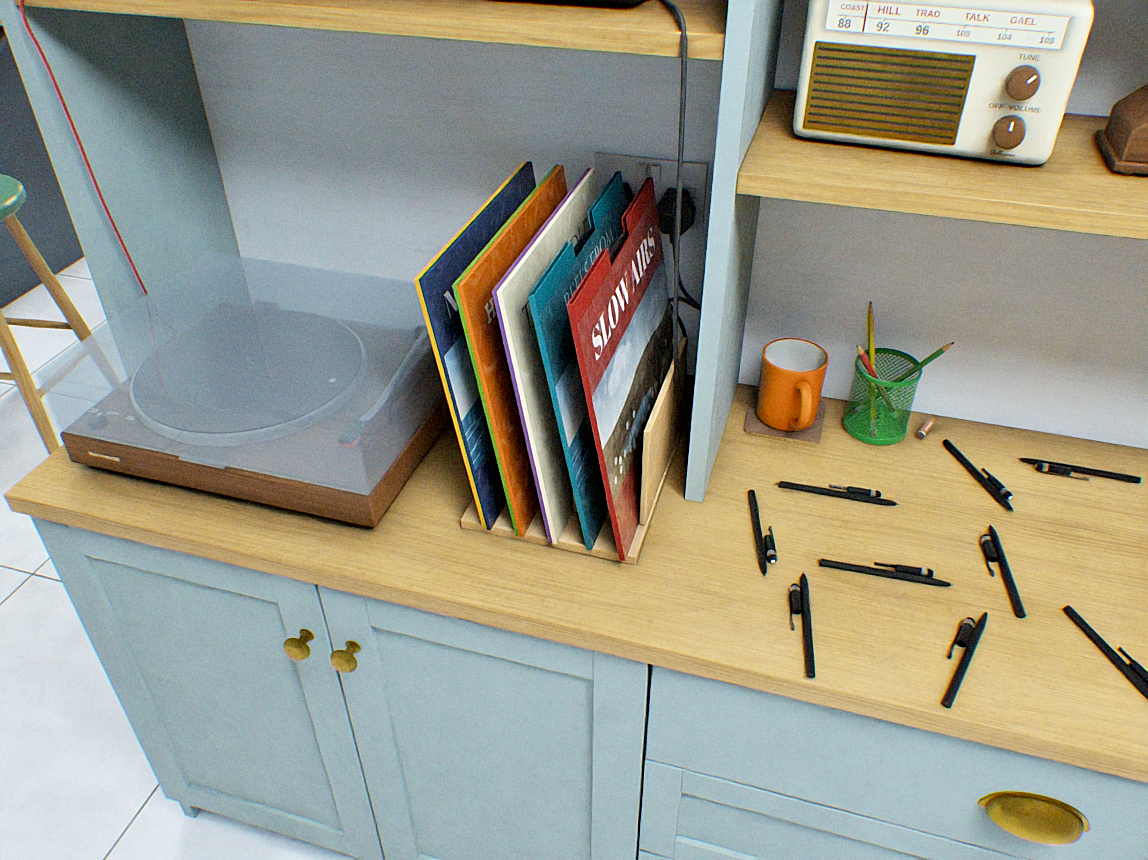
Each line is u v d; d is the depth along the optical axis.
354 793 1.342
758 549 1.043
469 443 0.995
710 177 1.159
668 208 1.162
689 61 1.085
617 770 1.110
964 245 1.115
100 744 1.729
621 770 1.107
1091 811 0.909
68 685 1.836
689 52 0.822
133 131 1.196
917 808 0.985
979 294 1.144
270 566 1.059
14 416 2.558
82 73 1.102
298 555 1.049
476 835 1.324
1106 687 0.899
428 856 1.405
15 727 1.760
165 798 1.641
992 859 0.998
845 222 1.142
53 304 3.055
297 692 1.240
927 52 0.841
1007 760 0.902
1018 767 0.903
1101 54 0.959
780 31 1.032
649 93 1.121
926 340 1.200
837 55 0.869
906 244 1.135
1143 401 1.162
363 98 1.237
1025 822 0.914
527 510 1.056
